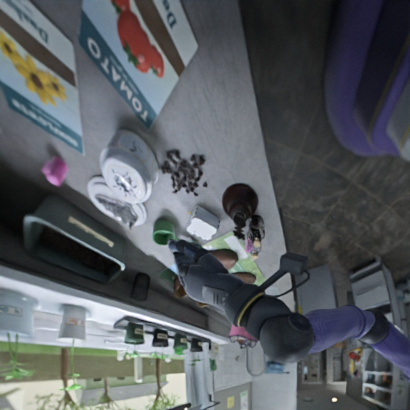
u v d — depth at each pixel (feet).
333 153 0.974
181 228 0.795
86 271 0.713
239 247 1.105
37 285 0.361
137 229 0.685
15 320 0.336
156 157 0.292
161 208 0.578
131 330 1.230
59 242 0.427
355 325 0.692
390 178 1.066
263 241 1.037
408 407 5.156
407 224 1.762
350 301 4.755
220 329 3.663
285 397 5.763
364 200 1.612
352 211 1.948
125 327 1.332
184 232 0.844
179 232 0.832
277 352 0.518
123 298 1.274
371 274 3.803
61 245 0.452
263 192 0.556
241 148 0.312
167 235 0.814
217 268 0.476
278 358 0.546
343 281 5.142
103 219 0.505
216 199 0.593
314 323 0.515
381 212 1.739
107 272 0.883
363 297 4.000
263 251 1.179
